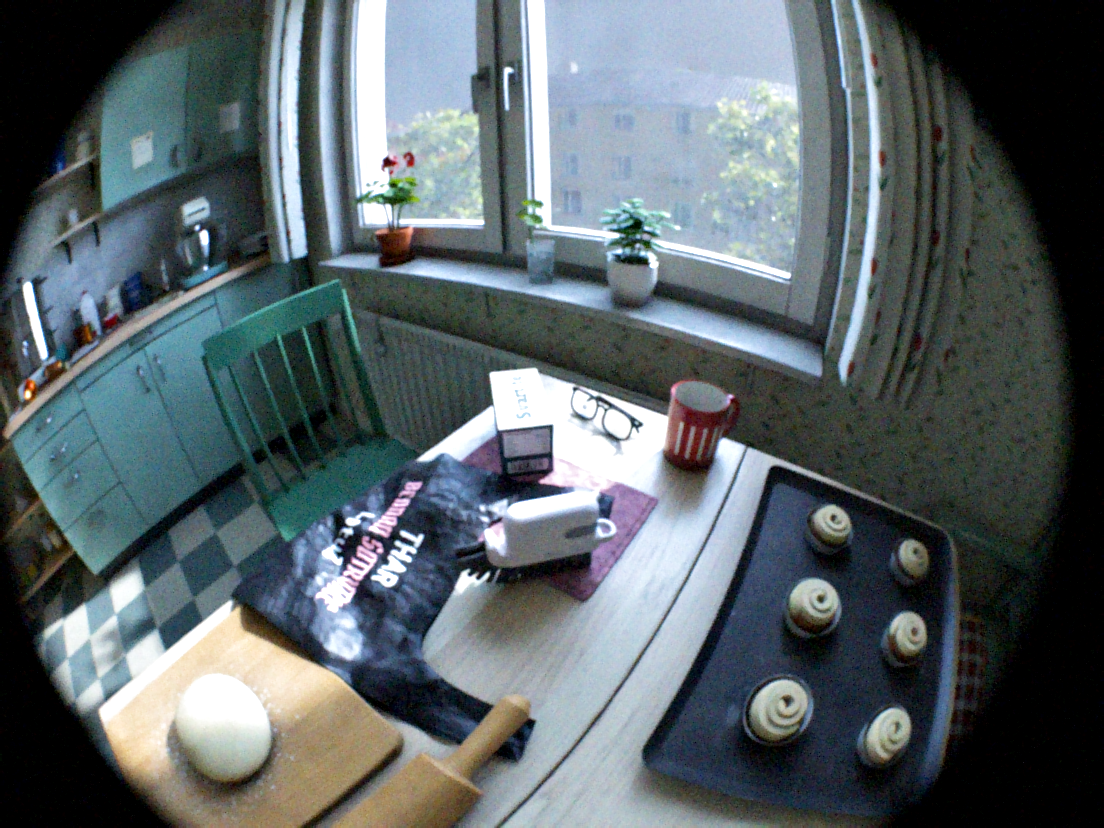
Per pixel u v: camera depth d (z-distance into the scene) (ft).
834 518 1.311
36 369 2.009
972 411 1.372
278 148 3.468
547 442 1.702
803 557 1.304
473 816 0.675
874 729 0.578
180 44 2.191
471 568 1.316
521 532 1.194
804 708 0.737
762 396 2.447
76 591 2.696
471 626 1.219
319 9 2.600
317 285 5.276
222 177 4.522
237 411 4.888
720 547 1.423
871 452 2.043
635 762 0.805
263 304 4.760
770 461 1.792
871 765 0.488
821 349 2.183
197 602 3.405
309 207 4.552
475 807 0.701
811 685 0.869
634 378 3.017
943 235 0.845
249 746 0.631
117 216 3.087
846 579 1.171
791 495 1.580
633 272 2.475
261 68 2.789
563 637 1.181
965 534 1.377
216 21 2.426
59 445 2.301
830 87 1.320
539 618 1.243
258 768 0.606
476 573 1.281
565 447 1.948
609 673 1.063
